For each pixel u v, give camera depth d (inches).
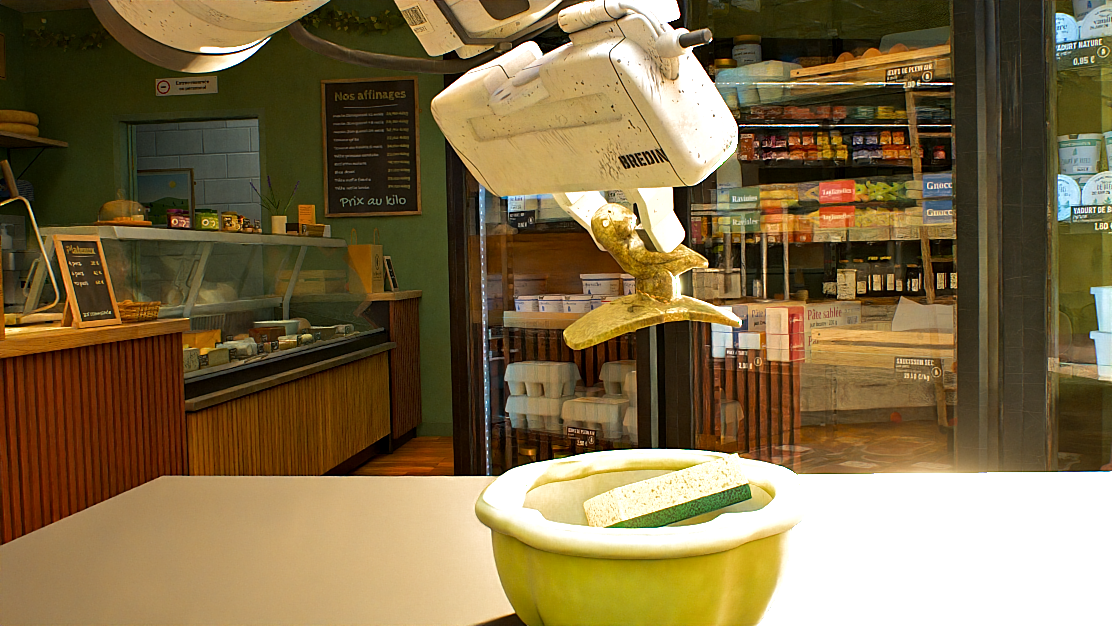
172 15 17.81
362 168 255.06
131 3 18.38
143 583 26.48
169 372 127.91
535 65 20.97
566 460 25.86
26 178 264.51
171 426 128.13
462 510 33.90
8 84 257.32
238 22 17.34
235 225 182.39
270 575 27.05
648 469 26.62
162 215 325.15
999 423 60.35
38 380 101.00
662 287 22.25
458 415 92.28
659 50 17.37
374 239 237.06
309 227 214.61
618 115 18.82
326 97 255.24
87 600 25.13
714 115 18.30
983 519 31.01
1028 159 56.33
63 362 105.58
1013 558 26.93
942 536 29.28
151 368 123.43
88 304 114.20
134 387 119.85
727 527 19.10
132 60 260.67
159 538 30.97
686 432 74.15
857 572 26.18
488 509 21.04
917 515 31.74
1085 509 31.80
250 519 33.19
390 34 253.19
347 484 38.31
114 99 261.66
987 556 27.19
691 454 26.40
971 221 58.77
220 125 322.11
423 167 253.78
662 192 20.79
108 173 262.71
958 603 23.59
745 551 19.89
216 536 31.12
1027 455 57.10
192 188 323.20
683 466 26.39
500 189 24.05
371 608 24.30
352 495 36.45
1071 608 22.96
